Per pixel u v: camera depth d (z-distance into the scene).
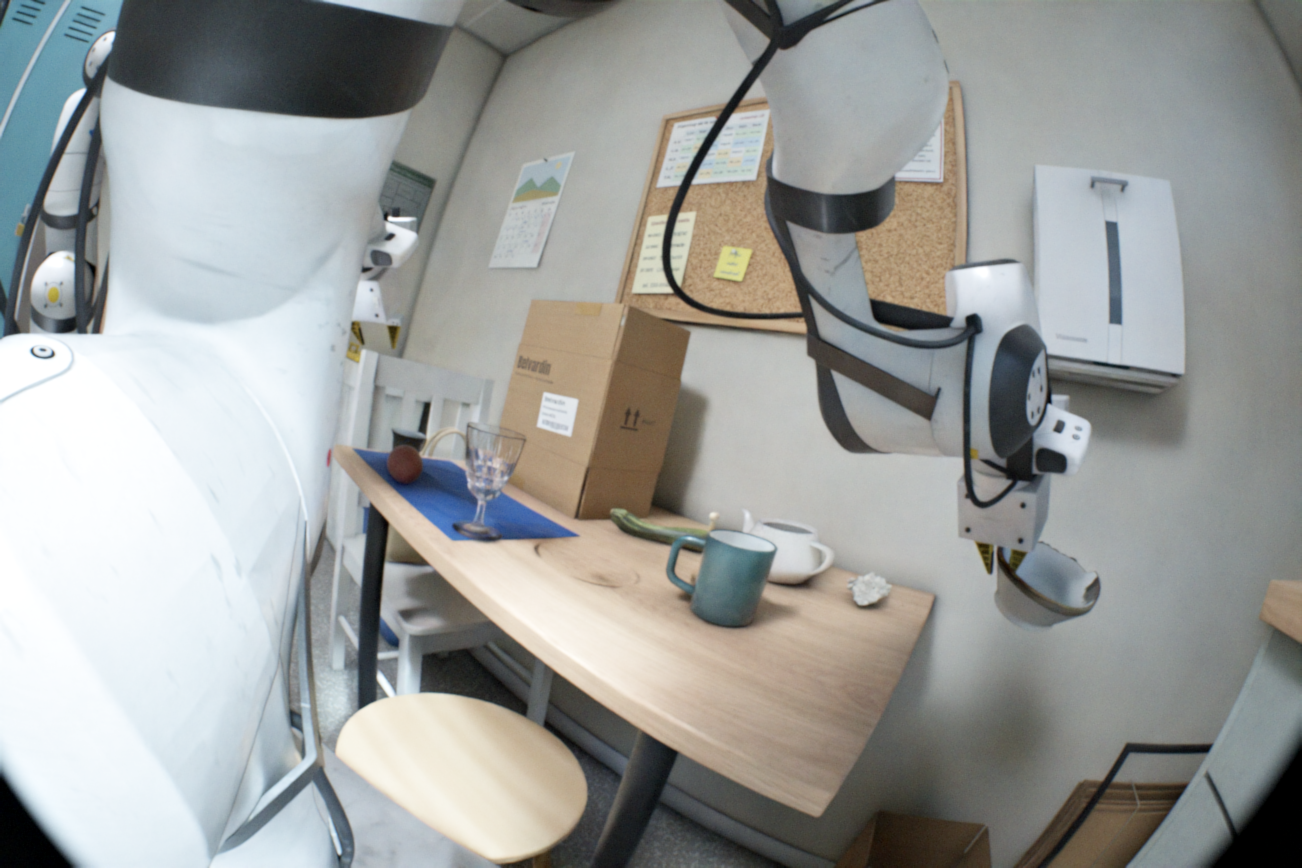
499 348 1.571
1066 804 0.314
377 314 0.623
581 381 0.859
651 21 1.506
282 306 0.123
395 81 0.105
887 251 0.860
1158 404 0.482
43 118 0.424
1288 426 0.254
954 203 0.785
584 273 1.390
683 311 1.133
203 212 0.089
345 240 0.126
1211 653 0.264
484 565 0.500
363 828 0.210
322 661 0.996
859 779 0.625
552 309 0.964
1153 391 0.482
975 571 0.642
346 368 1.519
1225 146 0.373
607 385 0.819
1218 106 0.370
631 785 0.318
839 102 0.210
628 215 1.333
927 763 0.562
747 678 0.365
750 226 1.068
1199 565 0.352
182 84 0.060
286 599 0.084
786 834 0.653
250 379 0.116
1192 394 0.435
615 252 1.331
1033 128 0.693
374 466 0.744
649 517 0.943
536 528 0.692
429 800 0.354
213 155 0.076
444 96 2.003
